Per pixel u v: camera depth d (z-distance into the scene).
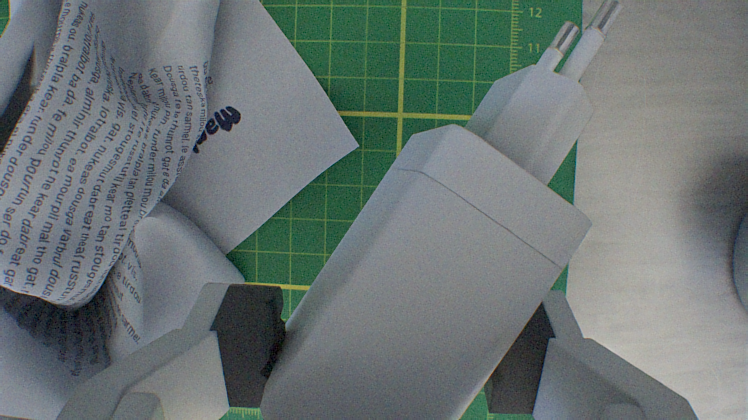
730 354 0.164
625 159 0.159
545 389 0.096
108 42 0.146
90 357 0.145
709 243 0.160
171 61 0.146
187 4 0.136
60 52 0.124
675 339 0.164
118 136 0.135
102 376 0.081
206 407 0.096
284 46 0.157
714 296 0.162
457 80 0.156
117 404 0.076
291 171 0.154
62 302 0.130
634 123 0.157
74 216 0.131
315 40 0.157
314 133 0.153
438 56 0.156
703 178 0.158
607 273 0.163
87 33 0.130
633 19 0.154
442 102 0.157
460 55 0.156
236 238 0.164
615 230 0.162
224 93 0.159
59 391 0.123
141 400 0.077
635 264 0.162
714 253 0.160
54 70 0.122
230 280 0.160
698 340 0.164
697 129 0.156
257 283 0.167
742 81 0.154
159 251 0.156
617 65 0.156
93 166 0.133
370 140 0.160
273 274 0.166
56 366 0.130
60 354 0.139
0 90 0.119
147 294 0.162
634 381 0.082
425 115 0.158
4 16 0.162
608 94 0.157
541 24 0.153
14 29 0.124
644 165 0.159
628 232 0.161
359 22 0.156
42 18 0.129
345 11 0.156
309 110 0.155
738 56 0.153
